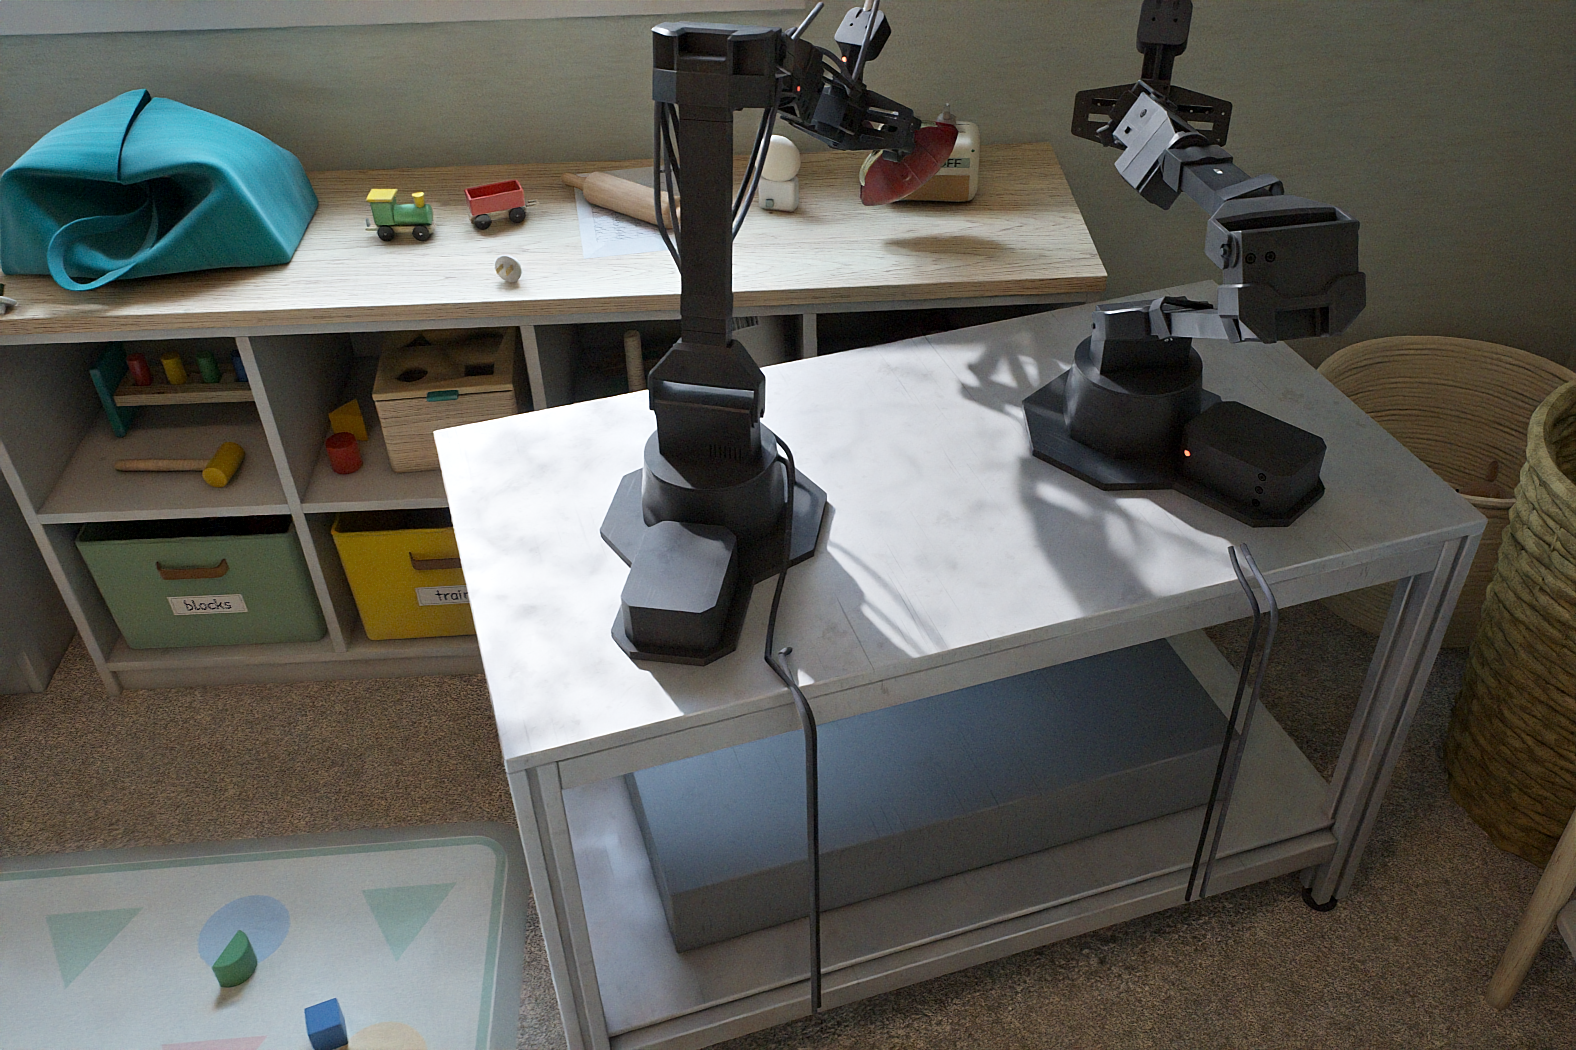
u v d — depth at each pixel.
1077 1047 1.550
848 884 1.499
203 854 1.782
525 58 1.833
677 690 1.163
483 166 1.902
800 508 1.331
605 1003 1.441
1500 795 1.708
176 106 1.712
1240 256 1.028
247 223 1.654
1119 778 1.532
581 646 1.207
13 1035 1.595
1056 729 1.577
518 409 1.822
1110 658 1.662
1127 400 1.339
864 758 1.552
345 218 1.793
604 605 1.247
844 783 1.525
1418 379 2.127
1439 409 2.145
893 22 1.818
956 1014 1.585
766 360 1.808
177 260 1.636
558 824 1.173
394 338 1.874
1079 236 1.699
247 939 1.633
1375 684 1.459
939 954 1.486
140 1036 1.588
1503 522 1.822
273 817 1.834
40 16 1.771
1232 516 1.314
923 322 2.029
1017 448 1.410
